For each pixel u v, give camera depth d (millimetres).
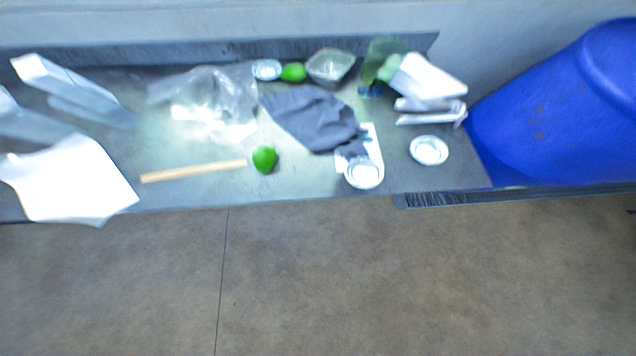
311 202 1243
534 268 1095
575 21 514
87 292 1028
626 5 478
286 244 1136
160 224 1178
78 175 396
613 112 360
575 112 406
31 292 1026
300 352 933
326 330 970
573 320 996
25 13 402
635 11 497
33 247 1118
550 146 475
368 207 1233
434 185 395
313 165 412
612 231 1184
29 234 1147
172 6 411
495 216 1216
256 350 935
